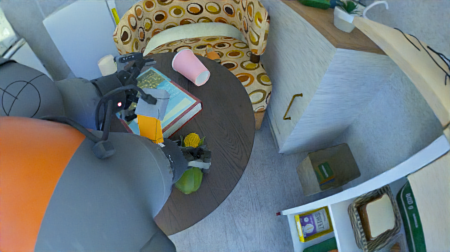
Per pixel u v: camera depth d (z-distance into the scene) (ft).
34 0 2.291
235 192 2.774
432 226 0.256
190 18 3.101
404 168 0.503
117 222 0.204
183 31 4.814
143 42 2.487
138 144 0.467
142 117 0.618
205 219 2.494
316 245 1.725
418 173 0.415
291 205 2.579
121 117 1.046
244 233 2.341
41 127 0.201
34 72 0.346
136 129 1.298
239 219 2.488
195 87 1.755
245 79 2.444
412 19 0.954
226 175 1.208
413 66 0.436
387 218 0.833
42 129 0.198
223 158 1.290
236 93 1.695
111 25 2.671
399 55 0.502
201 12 3.023
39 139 0.173
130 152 0.397
